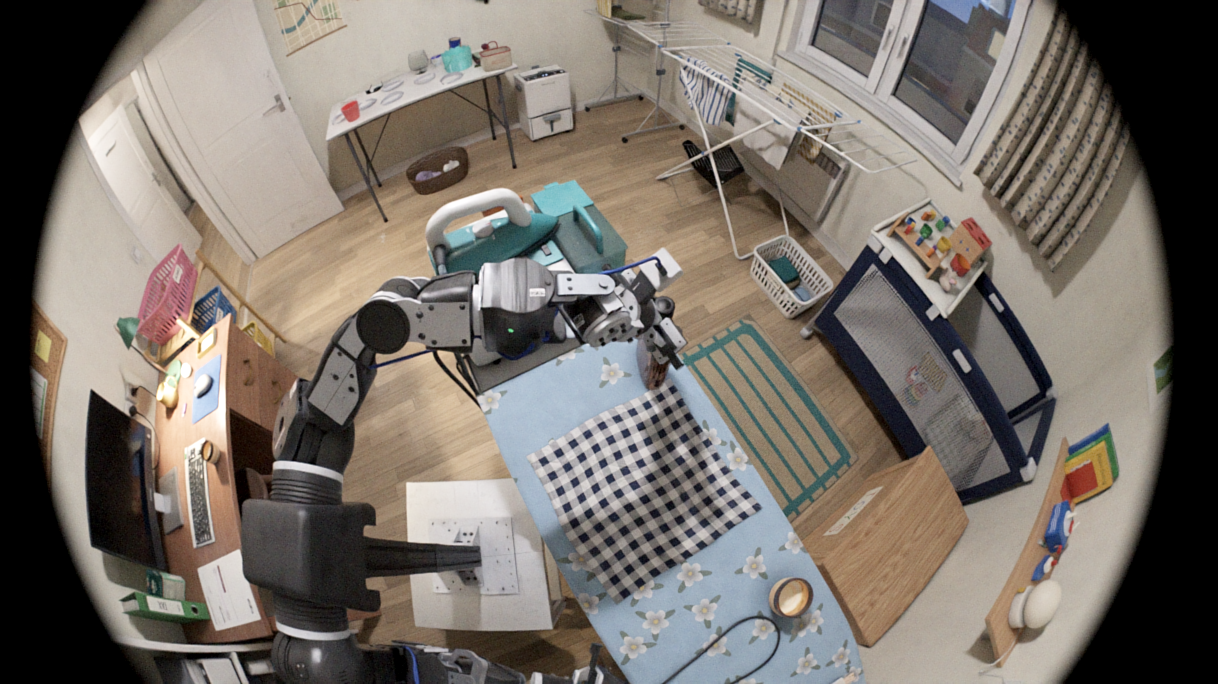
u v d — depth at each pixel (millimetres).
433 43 1842
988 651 331
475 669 334
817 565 983
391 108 1620
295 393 358
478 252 633
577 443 677
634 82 2864
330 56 1504
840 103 1523
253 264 2130
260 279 2049
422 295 337
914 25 881
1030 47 369
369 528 1356
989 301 1170
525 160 2511
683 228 2176
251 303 1946
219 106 1130
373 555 436
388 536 1348
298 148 1746
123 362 634
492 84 2332
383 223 2236
